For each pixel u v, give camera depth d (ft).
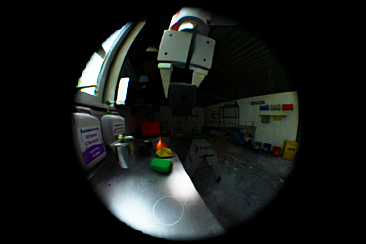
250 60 3.960
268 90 8.480
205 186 2.560
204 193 2.129
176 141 10.270
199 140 3.606
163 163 0.831
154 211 0.232
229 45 3.279
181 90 0.345
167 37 0.210
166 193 0.451
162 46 0.247
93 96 0.616
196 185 2.692
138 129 3.466
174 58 0.308
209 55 0.302
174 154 1.315
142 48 1.927
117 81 1.190
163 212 0.242
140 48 1.735
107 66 0.735
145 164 0.891
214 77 10.504
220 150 6.615
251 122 6.352
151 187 0.490
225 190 2.043
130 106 2.020
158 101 11.970
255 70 5.289
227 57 4.949
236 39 2.297
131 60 1.522
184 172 0.808
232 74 7.749
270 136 3.942
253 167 2.881
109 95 1.122
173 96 0.346
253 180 1.930
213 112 13.097
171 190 0.498
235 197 1.480
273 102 3.384
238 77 8.372
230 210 0.984
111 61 0.816
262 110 4.795
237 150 5.943
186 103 0.381
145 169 0.772
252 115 6.150
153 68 3.350
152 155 1.218
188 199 0.396
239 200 1.257
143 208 0.228
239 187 1.924
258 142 5.145
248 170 2.829
